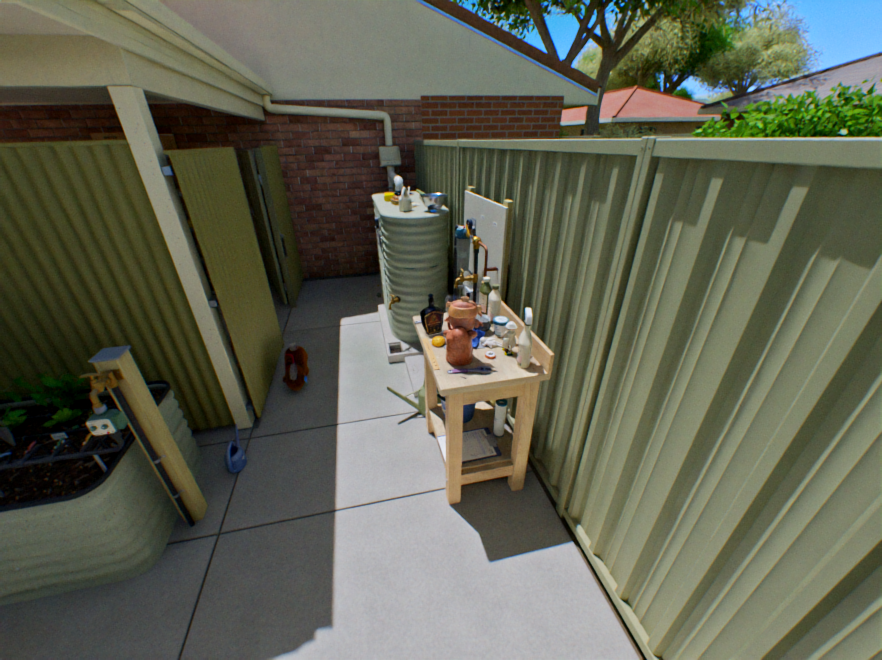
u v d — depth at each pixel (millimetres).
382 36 4103
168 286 1995
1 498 1450
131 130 1635
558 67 4623
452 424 1700
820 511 773
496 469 1961
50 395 1826
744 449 925
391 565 1709
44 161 1628
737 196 867
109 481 1505
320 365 3251
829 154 665
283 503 2014
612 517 1507
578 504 1757
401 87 4375
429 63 4320
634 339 1266
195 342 2188
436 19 4135
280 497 2048
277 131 4310
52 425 1825
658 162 1074
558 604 1551
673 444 1150
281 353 3449
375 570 1690
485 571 1676
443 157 3488
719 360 939
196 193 1973
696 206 976
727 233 902
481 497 2024
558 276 1705
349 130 4470
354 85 4265
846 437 716
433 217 2889
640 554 1331
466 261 2671
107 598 1602
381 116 4370
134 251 1883
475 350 1796
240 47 3885
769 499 877
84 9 1282
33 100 3541
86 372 2123
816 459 772
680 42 34715
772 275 797
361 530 1866
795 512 824
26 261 1797
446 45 4272
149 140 1667
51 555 1522
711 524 1047
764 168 803
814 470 776
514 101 4706
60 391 1849
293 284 4383
